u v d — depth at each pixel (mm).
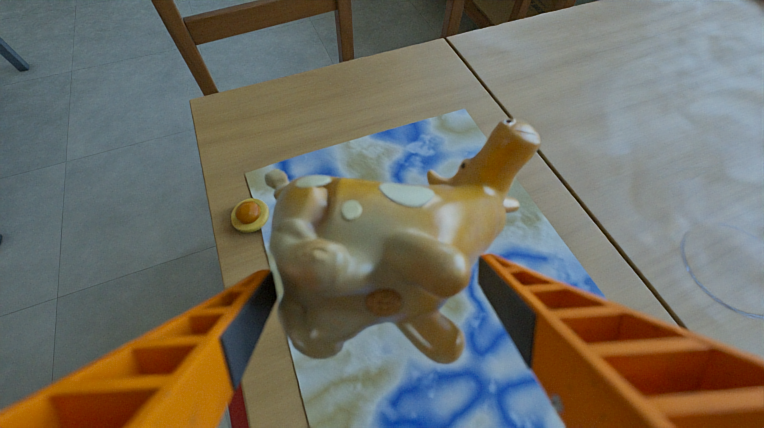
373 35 1712
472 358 260
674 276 296
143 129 1374
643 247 309
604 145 370
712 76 431
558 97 407
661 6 510
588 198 335
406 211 96
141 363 72
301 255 81
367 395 247
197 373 65
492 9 1464
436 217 97
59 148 1319
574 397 61
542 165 355
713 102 407
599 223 322
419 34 1721
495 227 121
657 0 518
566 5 915
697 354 59
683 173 353
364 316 100
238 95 403
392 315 100
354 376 253
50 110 1420
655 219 324
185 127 1383
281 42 1673
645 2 515
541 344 73
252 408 243
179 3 1831
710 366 59
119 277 1064
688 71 435
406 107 396
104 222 1160
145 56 1604
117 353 69
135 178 1253
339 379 252
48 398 58
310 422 238
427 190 105
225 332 76
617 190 341
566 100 405
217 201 329
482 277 109
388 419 239
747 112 399
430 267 81
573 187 342
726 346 58
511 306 86
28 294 1033
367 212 95
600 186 343
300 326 102
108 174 1261
